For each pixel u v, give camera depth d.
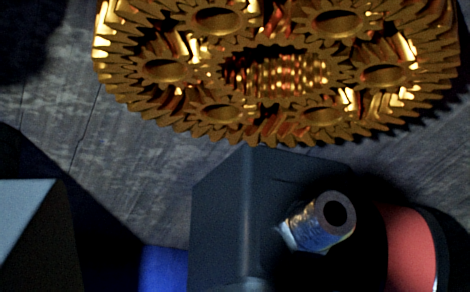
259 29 0.178
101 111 0.235
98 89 0.224
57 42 0.204
